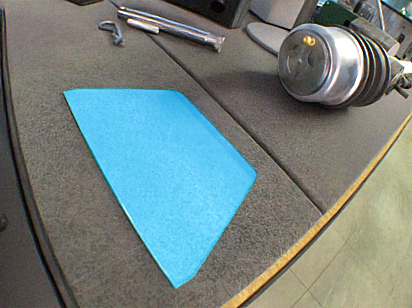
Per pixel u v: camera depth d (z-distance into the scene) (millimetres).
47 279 71
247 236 134
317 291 965
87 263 99
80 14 259
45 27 218
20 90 151
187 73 233
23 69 166
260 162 176
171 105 184
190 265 111
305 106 256
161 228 120
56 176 120
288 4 415
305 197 167
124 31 252
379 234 1308
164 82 205
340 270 1068
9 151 96
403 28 776
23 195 98
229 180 153
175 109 182
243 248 128
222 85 230
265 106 228
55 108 150
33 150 125
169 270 107
